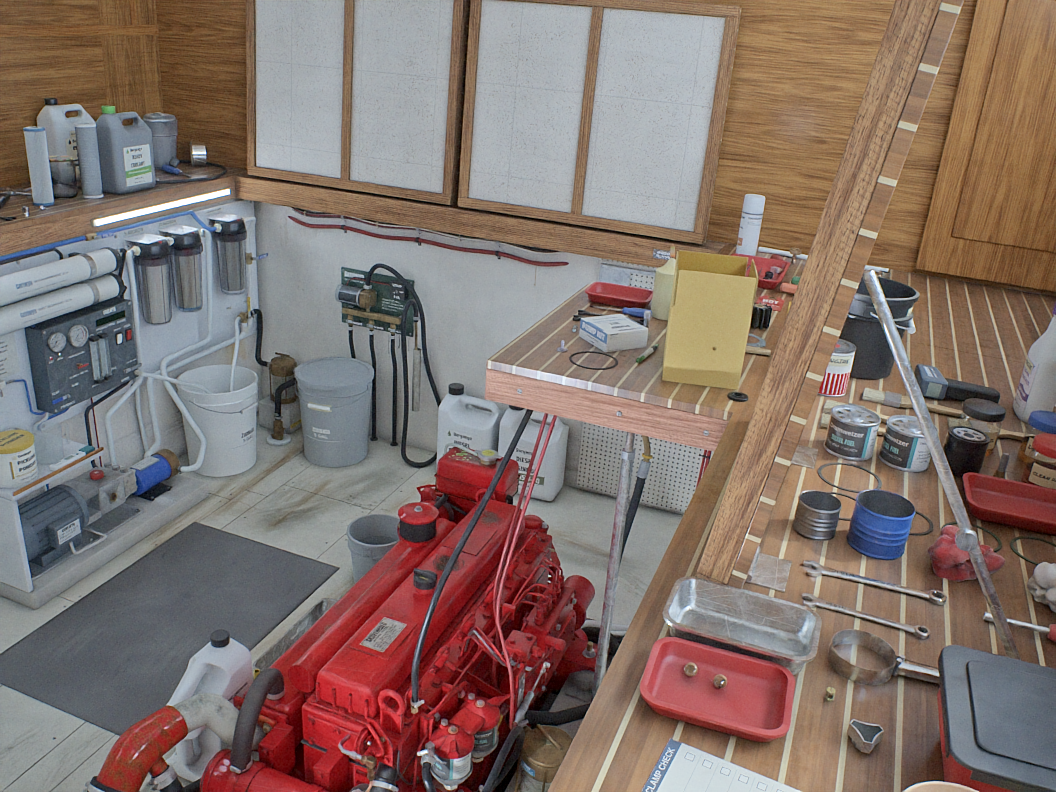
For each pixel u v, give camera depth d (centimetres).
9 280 263.5
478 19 303.1
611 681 101.9
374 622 206.9
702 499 142.2
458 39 307.8
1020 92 256.7
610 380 185.5
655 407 180.6
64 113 321.1
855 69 274.7
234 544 310.5
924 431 100.5
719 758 92.0
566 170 308.9
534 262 335.1
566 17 293.4
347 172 339.2
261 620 274.2
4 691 238.5
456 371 367.4
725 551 112.4
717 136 286.0
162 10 360.2
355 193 341.4
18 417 285.6
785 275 273.8
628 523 251.8
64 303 282.4
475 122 315.8
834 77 277.8
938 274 286.3
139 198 314.0
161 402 349.4
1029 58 252.9
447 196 326.9
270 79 340.8
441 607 215.8
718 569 113.7
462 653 209.5
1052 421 158.8
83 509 289.9
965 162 269.1
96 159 302.2
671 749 92.8
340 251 368.3
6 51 303.7
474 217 325.1
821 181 289.9
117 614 271.4
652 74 288.8
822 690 102.8
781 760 92.5
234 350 359.2
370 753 184.8
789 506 142.1
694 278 177.8
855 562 128.3
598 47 291.4
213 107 367.2
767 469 106.5
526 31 299.6
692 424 178.8
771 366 102.0
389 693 183.8
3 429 281.1
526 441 344.9
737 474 108.2
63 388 290.7
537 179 313.7
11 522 259.2
